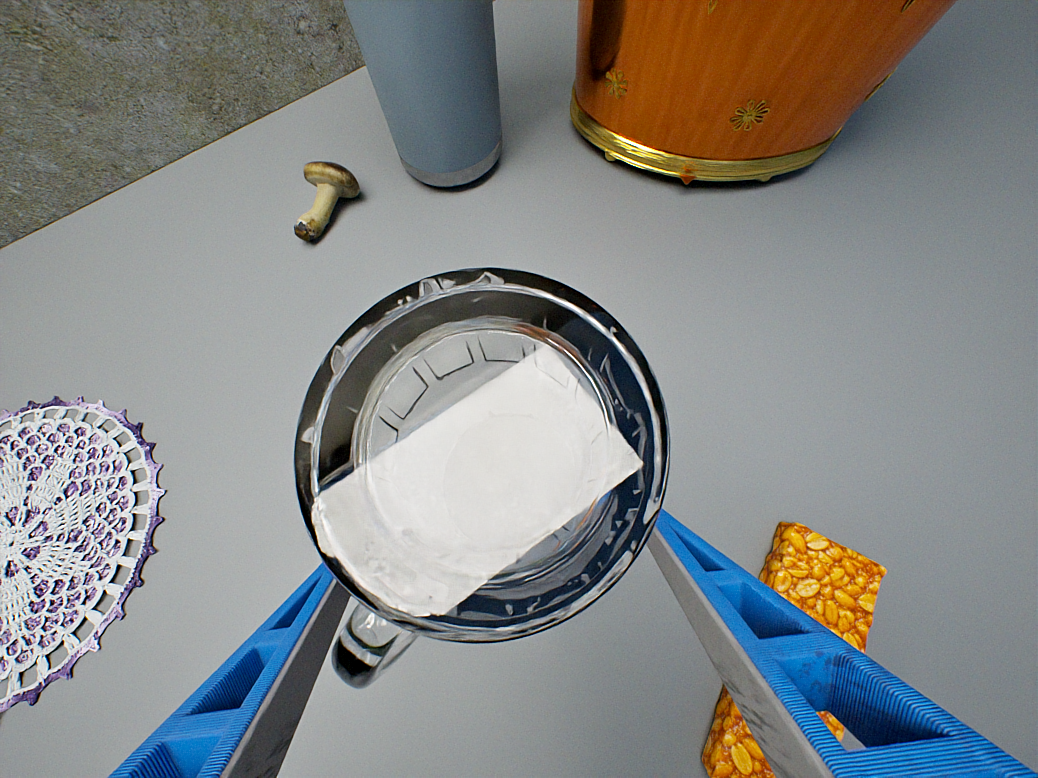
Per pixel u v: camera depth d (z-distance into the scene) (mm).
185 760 55
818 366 227
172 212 297
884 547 194
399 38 192
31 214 292
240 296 268
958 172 265
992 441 207
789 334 234
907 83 294
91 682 197
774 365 229
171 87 281
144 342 261
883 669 50
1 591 211
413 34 190
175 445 235
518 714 181
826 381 224
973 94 286
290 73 314
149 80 272
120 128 283
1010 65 293
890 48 189
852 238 253
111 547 216
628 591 195
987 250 244
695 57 198
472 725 181
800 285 244
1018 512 196
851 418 216
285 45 299
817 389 222
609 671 185
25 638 204
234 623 201
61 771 185
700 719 177
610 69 228
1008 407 213
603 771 173
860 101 221
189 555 214
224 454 232
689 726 176
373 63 212
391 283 264
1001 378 218
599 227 268
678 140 242
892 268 244
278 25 288
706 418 221
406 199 287
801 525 188
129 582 209
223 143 319
